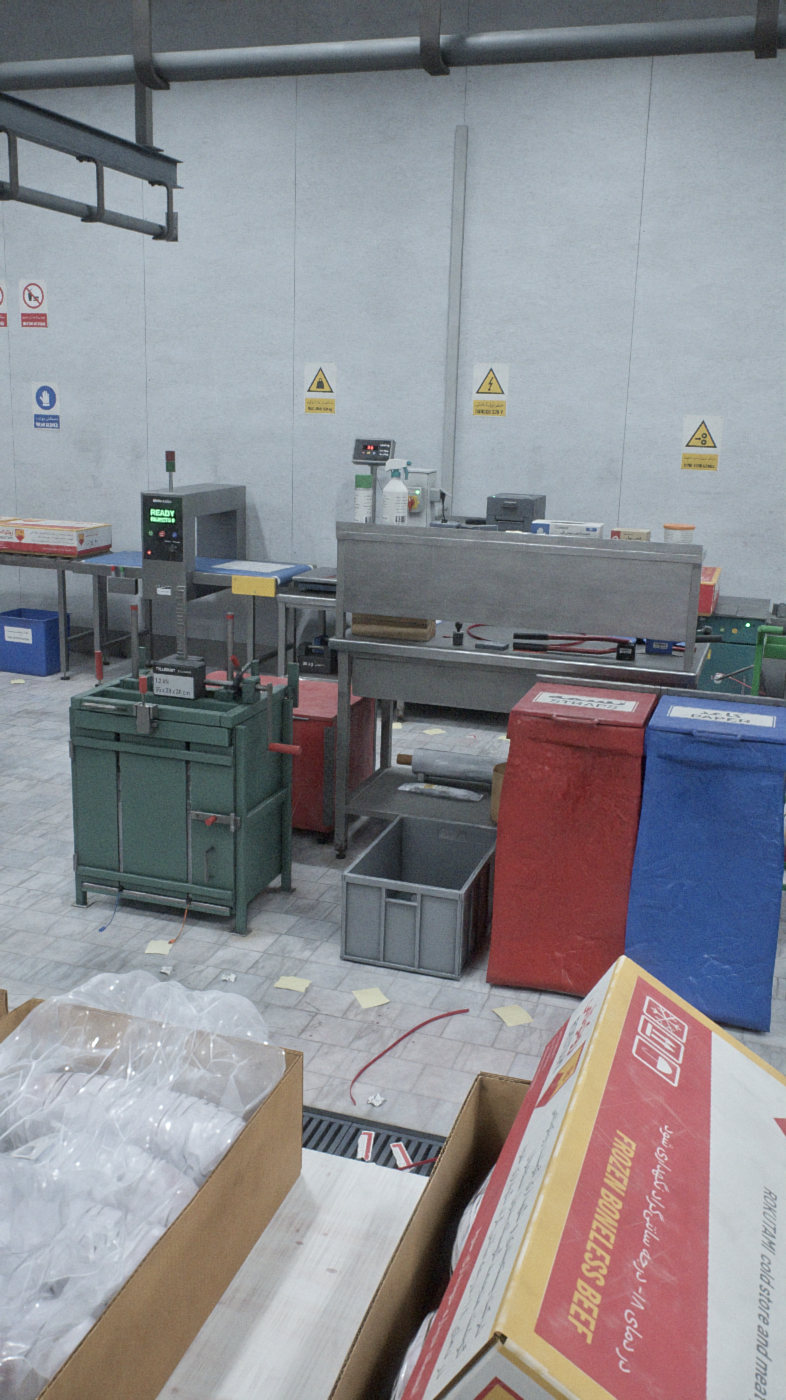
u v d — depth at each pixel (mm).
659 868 3509
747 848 3427
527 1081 1388
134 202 7348
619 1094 1089
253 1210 1327
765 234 6286
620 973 1286
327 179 6945
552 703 3596
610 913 3590
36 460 7964
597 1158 991
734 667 6071
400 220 6865
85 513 7936
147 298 7461
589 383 6734
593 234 6554
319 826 4819
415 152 6755
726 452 6585
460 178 6671
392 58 2541
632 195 6448
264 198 7087
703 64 6202
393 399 7109
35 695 7037
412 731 6526
